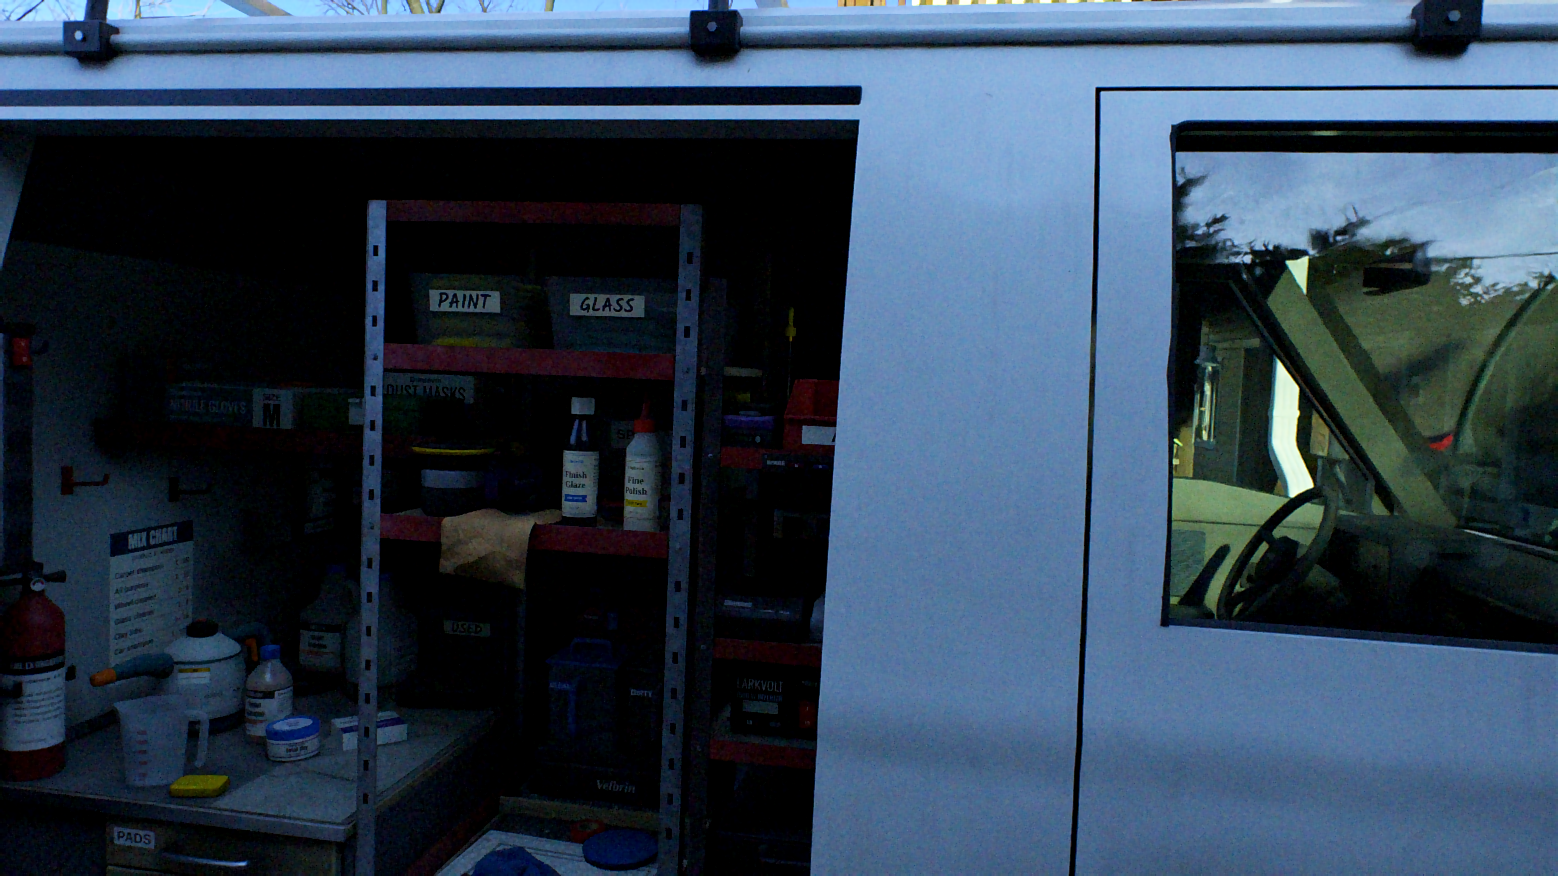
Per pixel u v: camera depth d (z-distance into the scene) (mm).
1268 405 4601
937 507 1102
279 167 2512
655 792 1980
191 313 2076
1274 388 4535
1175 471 6534
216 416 1831
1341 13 1165
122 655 1945
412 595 2995
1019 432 1100
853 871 1095
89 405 1843
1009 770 1071
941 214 1161
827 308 2847
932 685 1086
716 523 1424
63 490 1794
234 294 2196
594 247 2901
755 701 1473
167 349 2018
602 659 2040
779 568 3016
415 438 1751
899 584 1100
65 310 1783
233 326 2198
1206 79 1163
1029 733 1062
